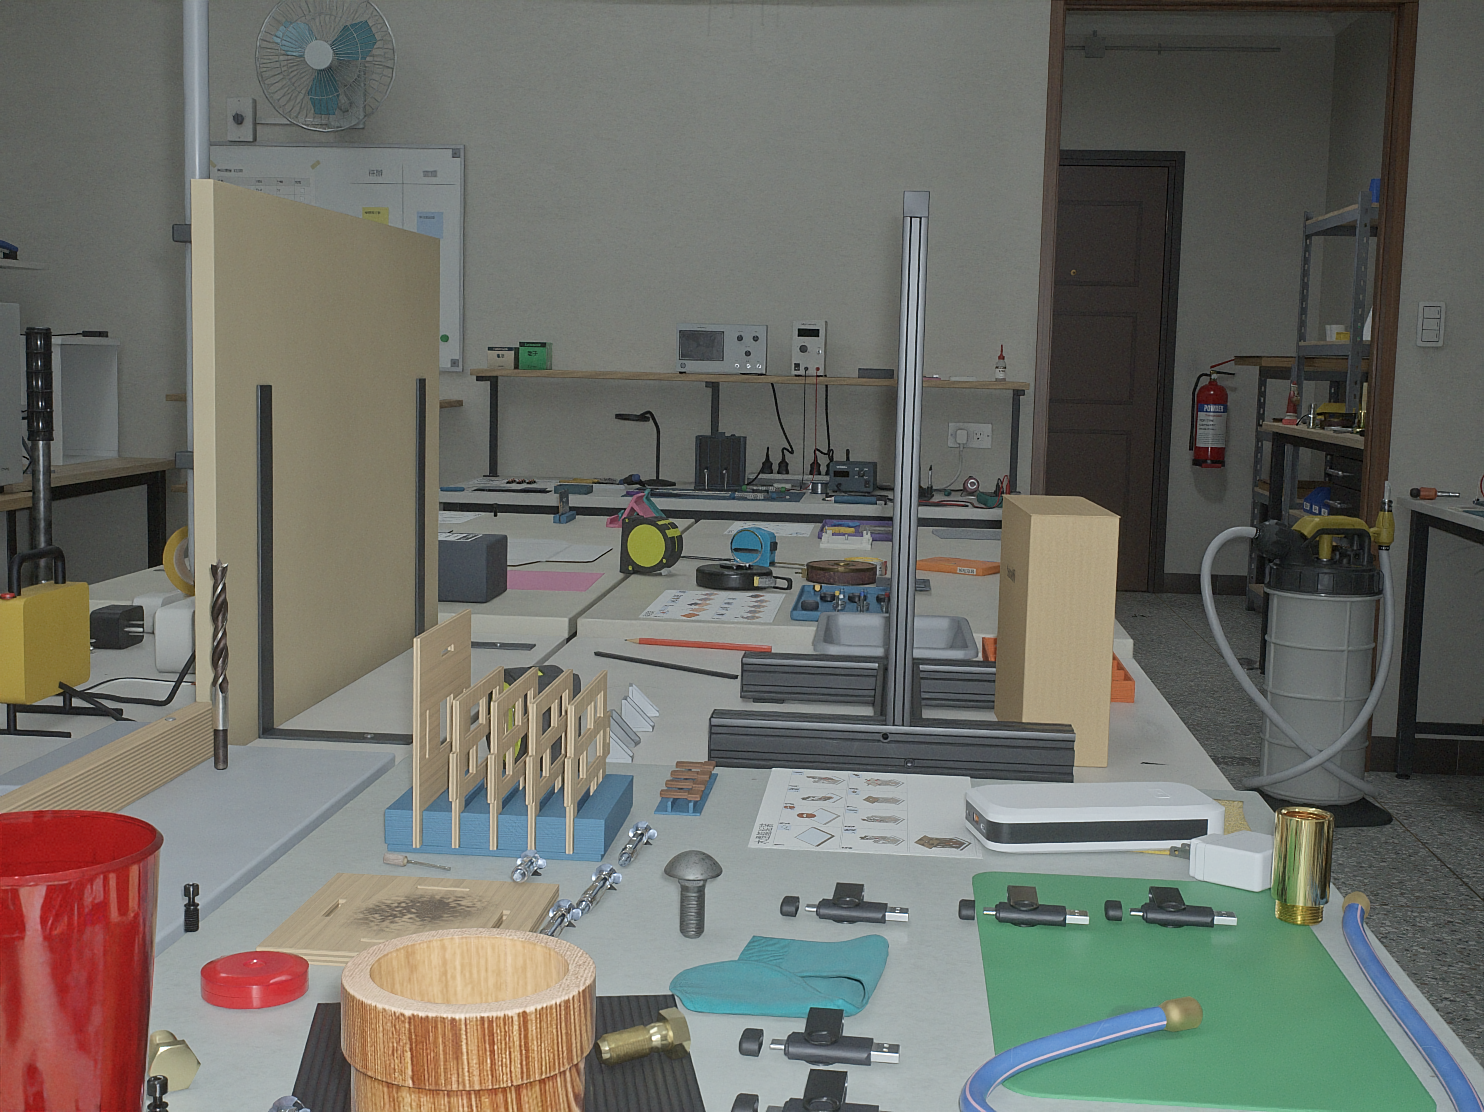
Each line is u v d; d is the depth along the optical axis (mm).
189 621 1782
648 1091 750
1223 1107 756
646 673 1859
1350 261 7781
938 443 4866
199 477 1396
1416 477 4760
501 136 4885
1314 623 4256
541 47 4849
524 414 4963
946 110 4768
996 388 4604
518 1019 582
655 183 4860
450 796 1093
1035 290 4798
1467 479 4748
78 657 1566
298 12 4899
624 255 4889
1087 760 1476
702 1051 805
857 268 4835
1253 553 8481
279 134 4940
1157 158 8309
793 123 4809
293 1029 819
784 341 4875
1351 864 3941
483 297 4937
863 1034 830
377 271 1804
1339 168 8037
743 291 4870
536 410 4958
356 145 4907
